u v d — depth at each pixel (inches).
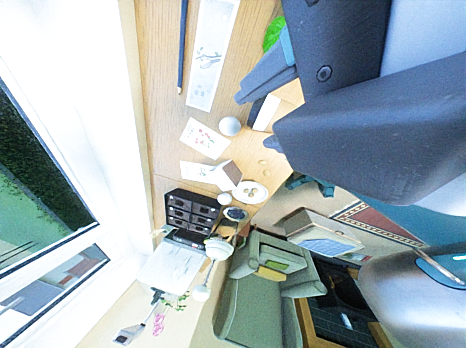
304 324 43.16
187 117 9.48
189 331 24.64
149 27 6.95
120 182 15.39
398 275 6.14
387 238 48.69
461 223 12.01
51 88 8.90
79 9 6.60
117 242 24.57
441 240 12.08
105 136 11.47
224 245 11.81
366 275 7.31
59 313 20.47
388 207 17.35
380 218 43.93
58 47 7.91
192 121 9.49
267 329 41.47
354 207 43.59
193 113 9.21
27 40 7.34
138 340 22.16
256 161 10.41
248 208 14.13
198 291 8.71
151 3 6.39
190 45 7.02
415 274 5.77
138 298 26.79
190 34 6.75
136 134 10.58
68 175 12.93
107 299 24.34
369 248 54.51
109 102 9.38
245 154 10.25
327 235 36.48
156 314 25.45
